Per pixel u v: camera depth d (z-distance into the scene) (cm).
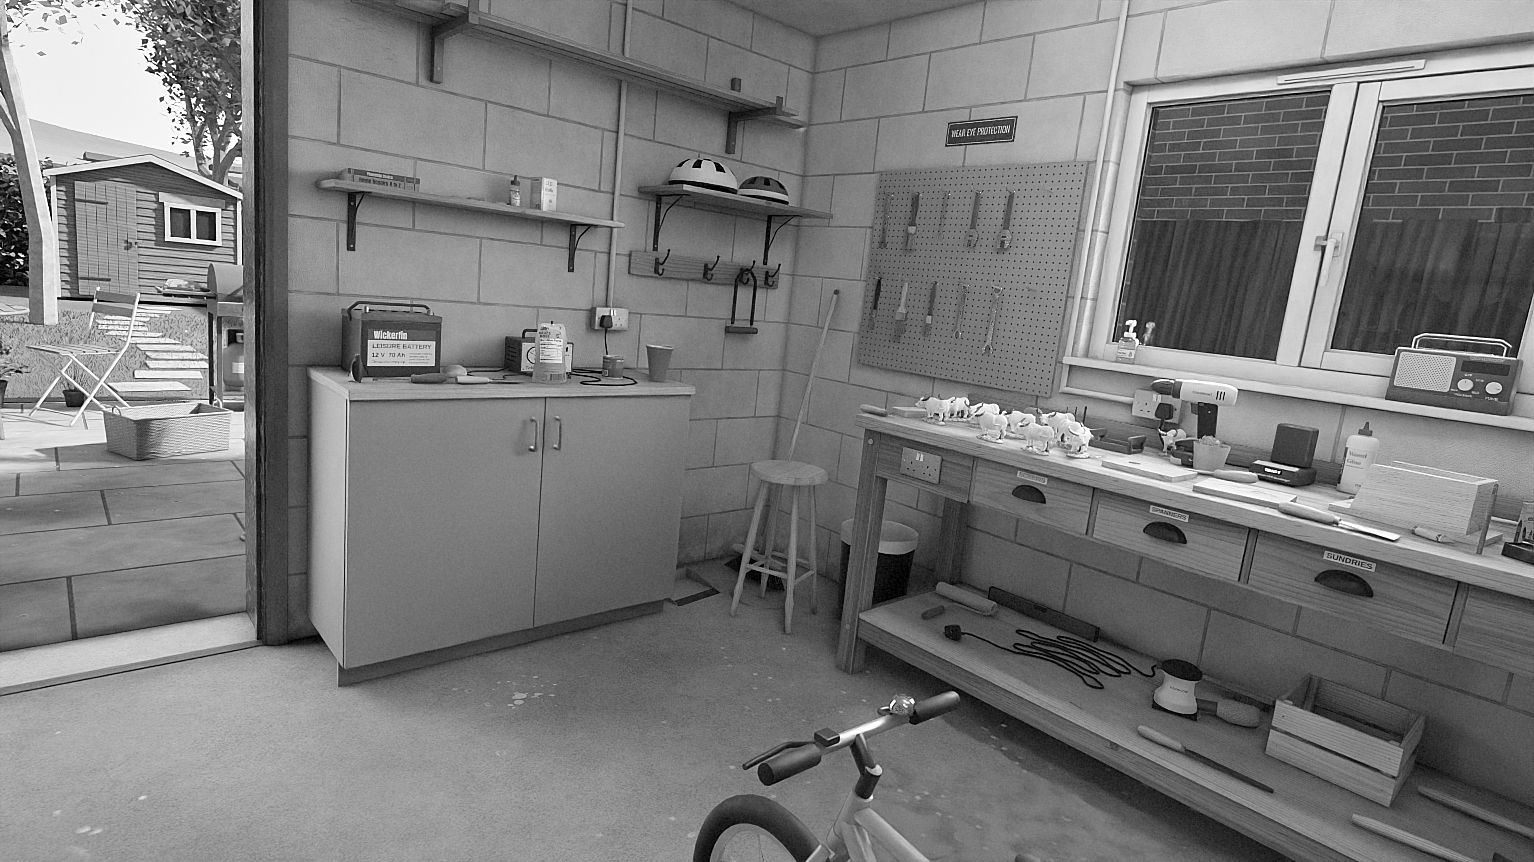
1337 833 175.6
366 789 192.5
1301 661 228.6
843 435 356.3
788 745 120.0
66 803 178.0
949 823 201.7
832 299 354.1
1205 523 189.1
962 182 303.4
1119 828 206.6
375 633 233.9
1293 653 230.0
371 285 256.2
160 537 336.0
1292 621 229.9
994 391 299.0
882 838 118.8
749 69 337.9
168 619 266.3
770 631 304.1
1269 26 228.6
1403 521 175.5
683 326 340.5
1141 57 255.1
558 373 263.7
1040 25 280.0
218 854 167.8
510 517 255.5
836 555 362.2
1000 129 292.7
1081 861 192.5
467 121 266.2
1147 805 217.7
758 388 375.9
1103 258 273.2
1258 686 237.0
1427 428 205.8
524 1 271.1
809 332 369.6
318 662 248.6
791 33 349.0
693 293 340.7
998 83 292.9
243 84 246.1
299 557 257.4
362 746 209.0
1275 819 180.8
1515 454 193.7
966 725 250.0
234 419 563.9
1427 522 172.1
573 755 214.2
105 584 287.3
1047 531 285.2
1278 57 227.2
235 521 363.6
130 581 291.8
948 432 244.8
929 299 316.6
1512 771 196.2
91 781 185.8
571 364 287.1
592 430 269.4
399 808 187.1
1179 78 250.7
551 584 270.2
